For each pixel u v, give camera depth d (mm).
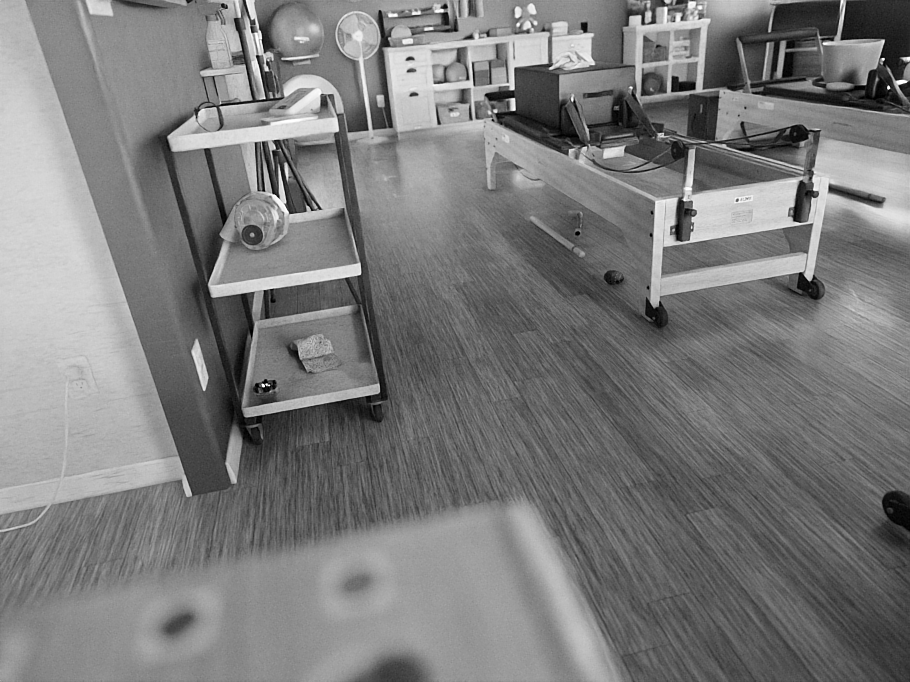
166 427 1744
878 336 2180
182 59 2123
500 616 217
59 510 1729
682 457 1700
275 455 1868
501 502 1605
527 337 2400
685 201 2207
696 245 3118
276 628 220
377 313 2720
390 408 2041
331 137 6494
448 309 2693
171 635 221
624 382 2059
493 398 2041
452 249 3383
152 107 1617
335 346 2182
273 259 1897
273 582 239
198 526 1624
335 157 6084
